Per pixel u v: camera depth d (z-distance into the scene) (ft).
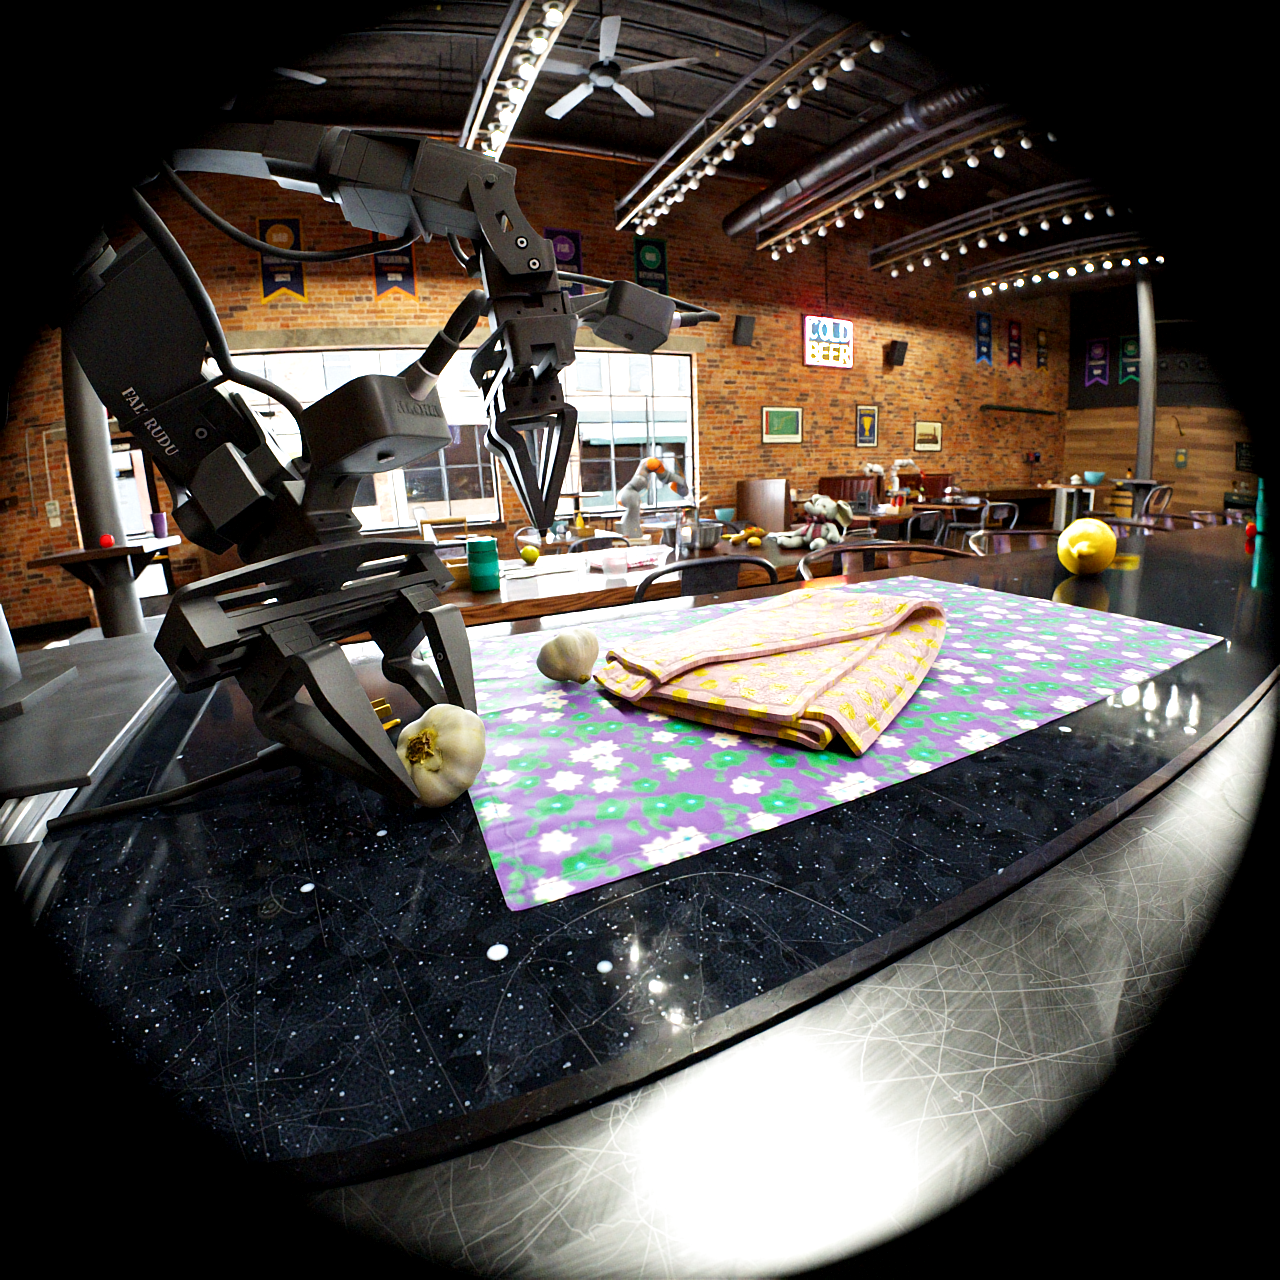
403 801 0.818
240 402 0.885
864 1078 0.462
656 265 25.634
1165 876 0.642
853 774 0.889
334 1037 0.477
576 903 0.651
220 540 0.852
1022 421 38.232
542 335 0.998
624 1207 0.373
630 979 0.542
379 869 0.721
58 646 1.654
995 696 1.146
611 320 1.235
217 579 0.684
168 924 0.608
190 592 0.659
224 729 1.184
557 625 1.934
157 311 0.705
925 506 22.560
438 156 1.041
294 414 0.877
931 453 35.130
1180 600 1.846
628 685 1.203
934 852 0.694
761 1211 0.361
